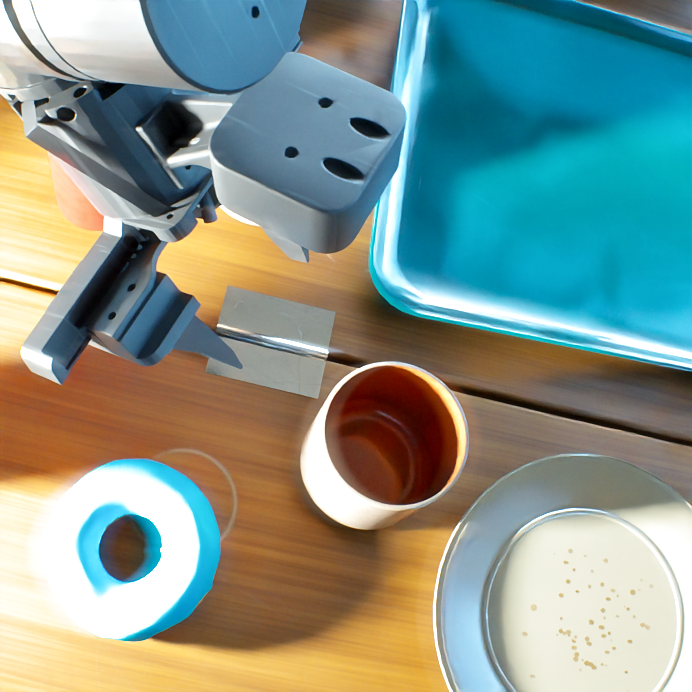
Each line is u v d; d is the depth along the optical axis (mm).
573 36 696
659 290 624
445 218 610
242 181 251
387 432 550
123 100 270
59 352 300
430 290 588
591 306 608
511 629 515
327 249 265
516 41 682
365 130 259
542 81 672
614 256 627
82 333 308
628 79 691
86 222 549
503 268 605
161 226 299
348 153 253
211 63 213
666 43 707
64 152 278
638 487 555
